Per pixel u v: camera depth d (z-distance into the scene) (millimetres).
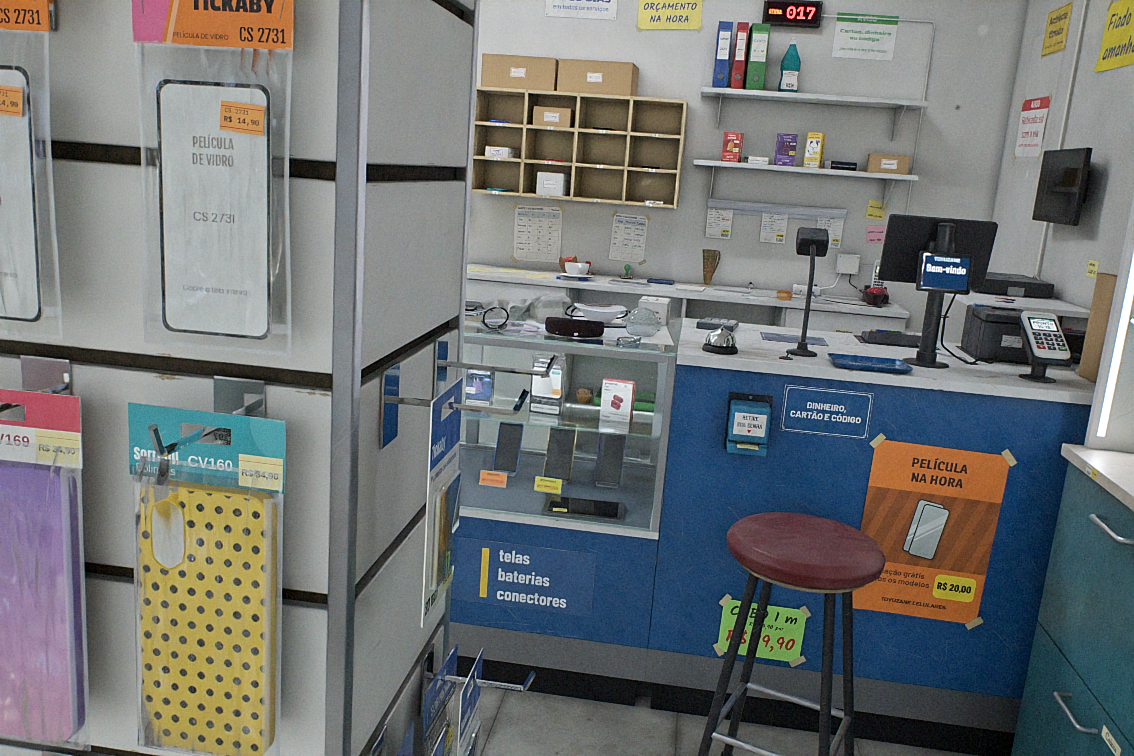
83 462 586
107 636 610
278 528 577
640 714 2430
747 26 3672
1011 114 3771
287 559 580
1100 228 2824
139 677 613
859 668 2315
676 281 4124
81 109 539
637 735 2339
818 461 2224
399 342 635
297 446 564
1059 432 2134
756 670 2352
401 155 599
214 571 536
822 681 1852
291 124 524
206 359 561
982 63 3779
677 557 2322
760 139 3955
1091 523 1864
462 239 776
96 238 554
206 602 540
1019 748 2109
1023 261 3460
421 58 620
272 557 535
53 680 566
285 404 559
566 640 2407
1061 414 2126
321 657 591
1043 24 3504
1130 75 2726
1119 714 1675
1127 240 1900
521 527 2362
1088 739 1783
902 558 2241
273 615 544
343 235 531
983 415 2150
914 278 2342
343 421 554
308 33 513
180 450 530
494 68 3828
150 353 565
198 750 561
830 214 3959
